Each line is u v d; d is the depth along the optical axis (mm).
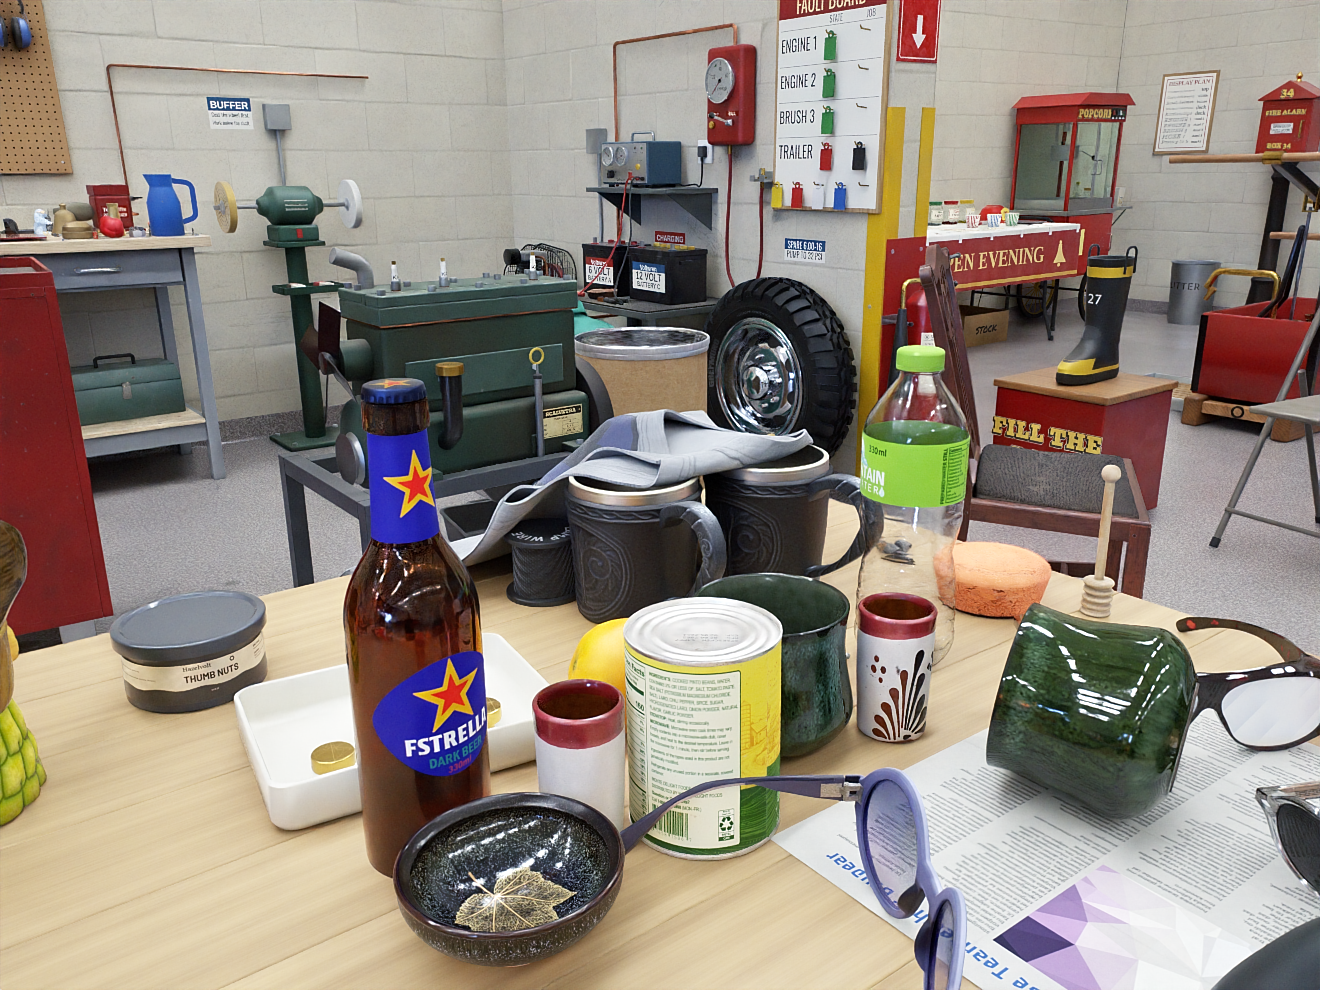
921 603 609
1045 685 511
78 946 459
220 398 4663
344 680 646
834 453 3691
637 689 499
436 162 5006
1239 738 592
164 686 642
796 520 783
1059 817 536
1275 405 3196
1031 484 2458
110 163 4216
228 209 4246
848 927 462
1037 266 6721
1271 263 7260
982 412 5141
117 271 3804
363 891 488
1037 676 514
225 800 560
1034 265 6705
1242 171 7502
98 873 505
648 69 4263
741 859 507
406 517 455
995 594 755
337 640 743
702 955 447
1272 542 3394
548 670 695
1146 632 517
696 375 3221
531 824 489
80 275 3740
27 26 3889
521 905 462
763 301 3622
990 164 7418
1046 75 7559
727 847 505
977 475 2552
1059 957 444
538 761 499
